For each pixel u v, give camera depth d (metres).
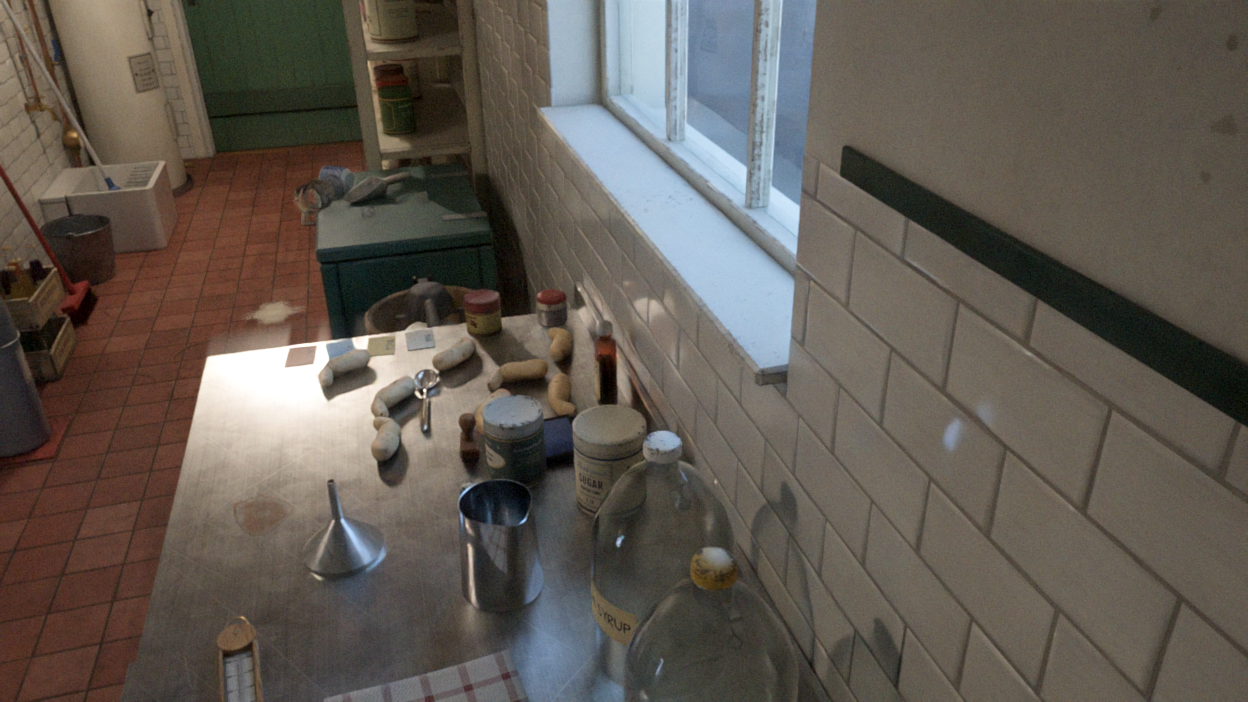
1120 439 0.540
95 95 5.167
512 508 1.243
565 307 1.918
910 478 0.774
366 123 3.075
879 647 0.873
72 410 3.416
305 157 6.220
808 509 0.985
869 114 0.761
